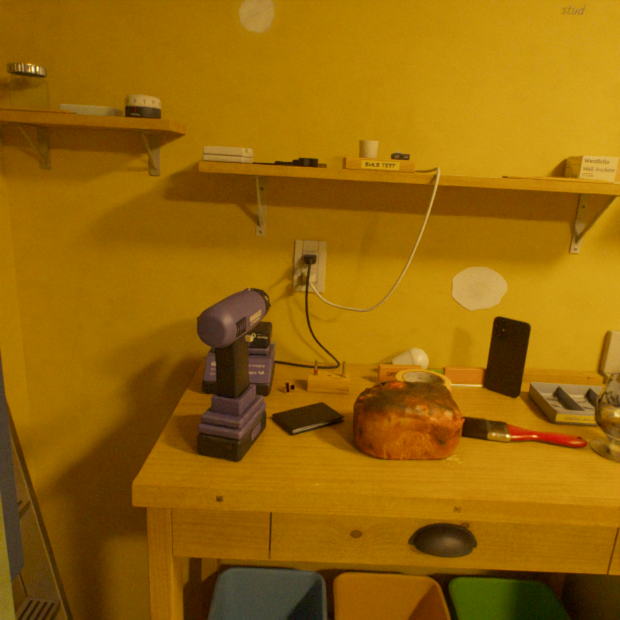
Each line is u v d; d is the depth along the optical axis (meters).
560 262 1.148
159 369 1.210
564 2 1.013
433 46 1.033
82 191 1.103
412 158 1.089
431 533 0.766
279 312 1.175
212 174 1.095
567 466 0.815
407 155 0.980
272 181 1.100
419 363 1.119
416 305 1.172
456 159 1.090
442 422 0.790
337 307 1.062
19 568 0.485
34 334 1.186
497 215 1.120
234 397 0.782
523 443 0.879
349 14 1.017
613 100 1.061
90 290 1.160
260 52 1.034
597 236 1.133
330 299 1.168
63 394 1.225
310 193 1.106
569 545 0.786
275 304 1.170
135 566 1.353
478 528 0.777
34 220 1.118
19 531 0.482
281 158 1.087
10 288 1.132
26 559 1.013
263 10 1.014
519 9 1.016
